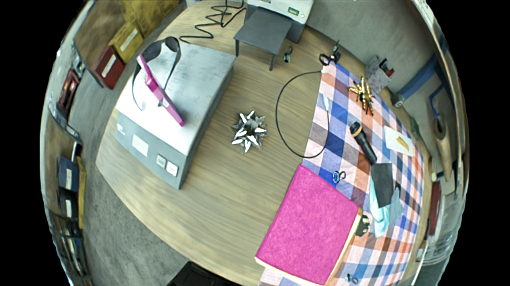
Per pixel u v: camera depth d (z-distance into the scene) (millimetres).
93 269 628
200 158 343
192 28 435
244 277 293
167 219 306
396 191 361
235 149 353
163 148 295
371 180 363
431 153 439
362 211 322
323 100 402
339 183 355
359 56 472
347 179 359
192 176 333
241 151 344
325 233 317
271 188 342
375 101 433
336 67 441
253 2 352
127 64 1411
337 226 322
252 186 339
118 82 1342
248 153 354
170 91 302
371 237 328
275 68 412
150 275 946
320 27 468
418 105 371
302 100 396
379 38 327
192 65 320
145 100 293
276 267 294
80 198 837
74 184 712
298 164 358
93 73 936
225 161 346
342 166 365
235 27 443
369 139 393
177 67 317
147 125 281
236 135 333
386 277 289
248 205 330
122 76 1365
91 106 1231
